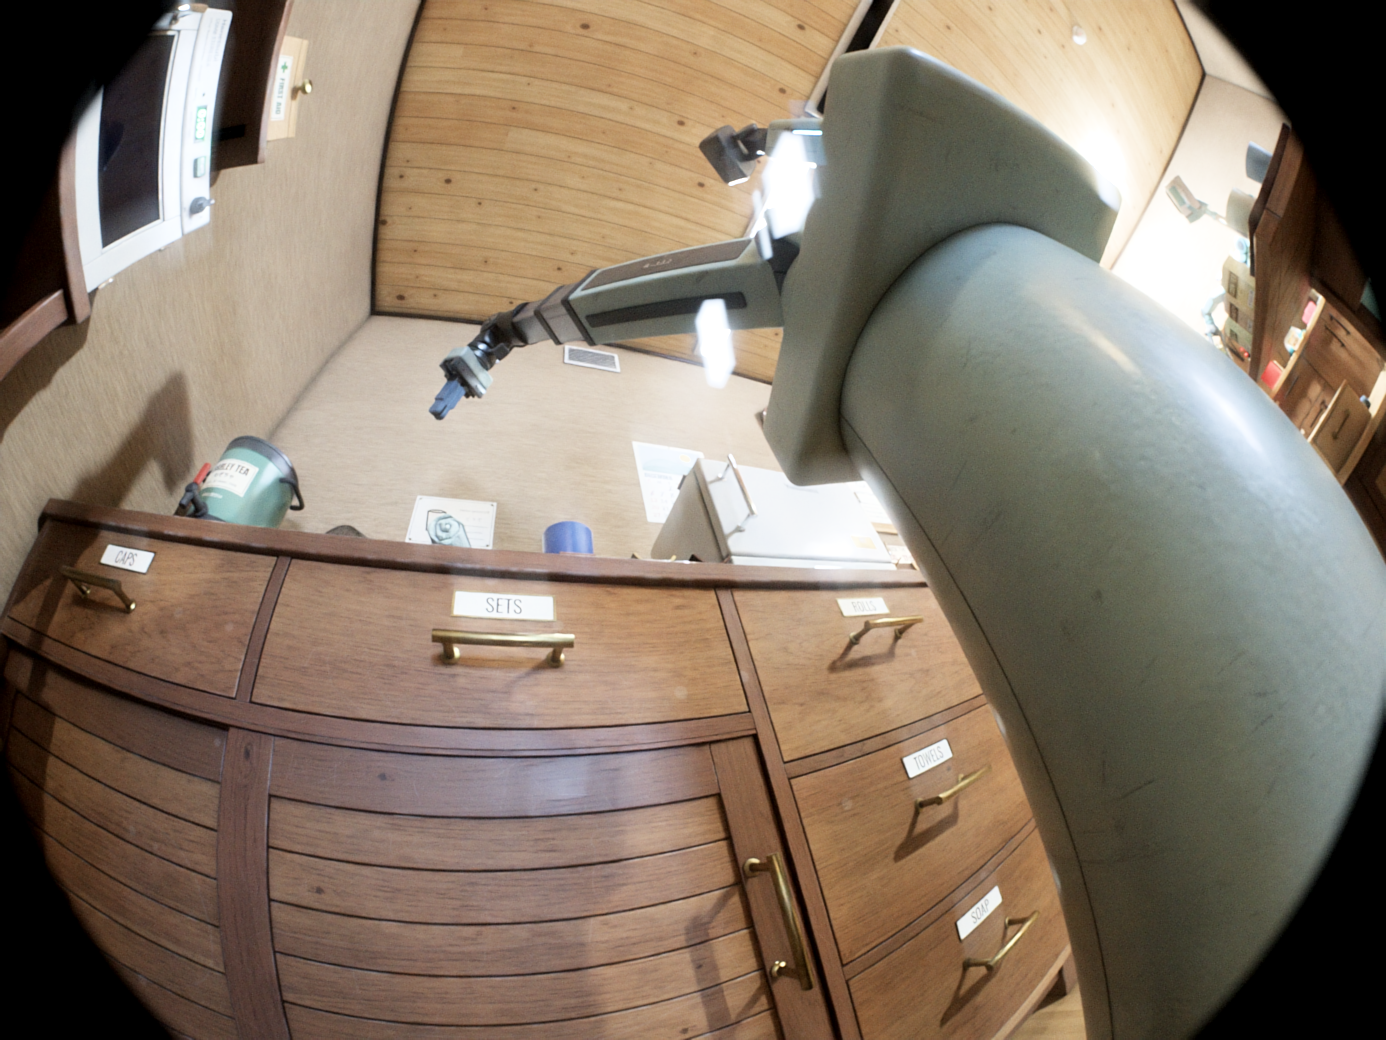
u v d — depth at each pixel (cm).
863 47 88.0
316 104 45.2
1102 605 11.1
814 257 25.3
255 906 11.8
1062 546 13.0
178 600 22.1
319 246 81.8
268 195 48.4
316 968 11.3
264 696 22.9
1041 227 18.9
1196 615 7.3
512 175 119.6
